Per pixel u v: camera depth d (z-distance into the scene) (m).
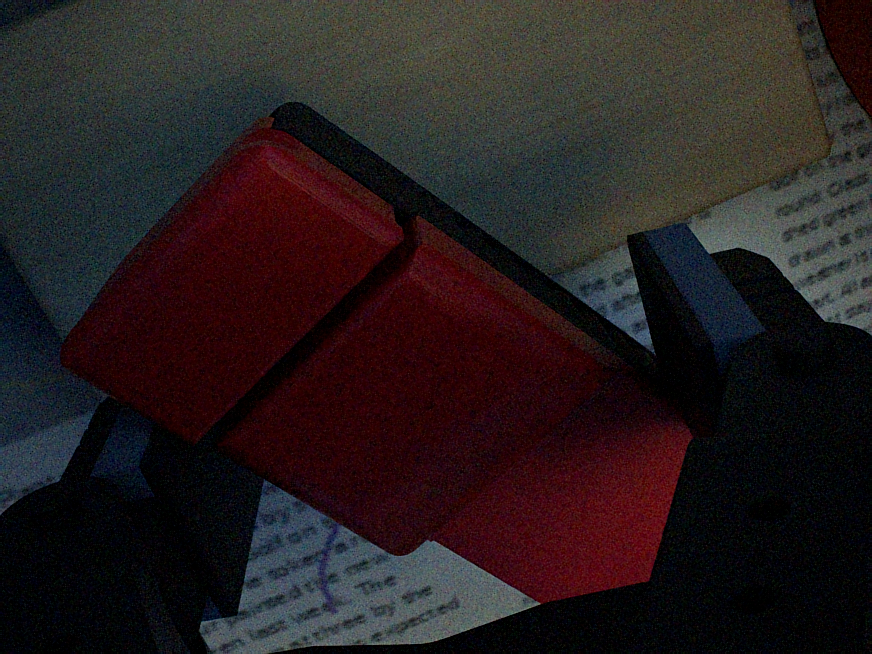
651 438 0.131
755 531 0.067
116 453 0.112
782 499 0.069
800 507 0.068
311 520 0.211
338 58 0.165
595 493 0.133
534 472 0.132
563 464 0.131
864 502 0.066
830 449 0.073
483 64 0.172
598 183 0.185
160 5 0.154
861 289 0.231
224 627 0.214
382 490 0.117
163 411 0.111
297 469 0.116
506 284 0.120
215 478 0.124
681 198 0.191
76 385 0.187
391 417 0.114
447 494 0.120
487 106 0.175
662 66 0.181
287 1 0.159
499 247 0.145
